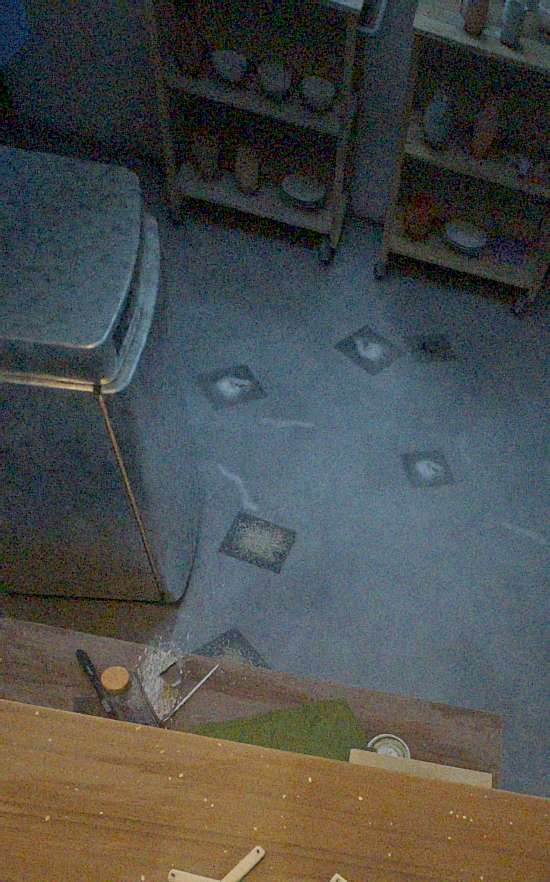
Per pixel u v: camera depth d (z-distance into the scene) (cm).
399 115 280.3
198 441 241.1
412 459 257.9
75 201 136.4
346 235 312.3
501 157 266.9
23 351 120.2
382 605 225.7
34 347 119.5
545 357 301.5
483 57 259.2
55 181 137.9
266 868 35.3
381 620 223.0
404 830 37.7
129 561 183.6
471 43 220.6
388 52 261.5
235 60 249.0
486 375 288.2
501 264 300.3
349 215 319.5
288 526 232.4
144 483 154.8
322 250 293.2
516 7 220.2
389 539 238.6
